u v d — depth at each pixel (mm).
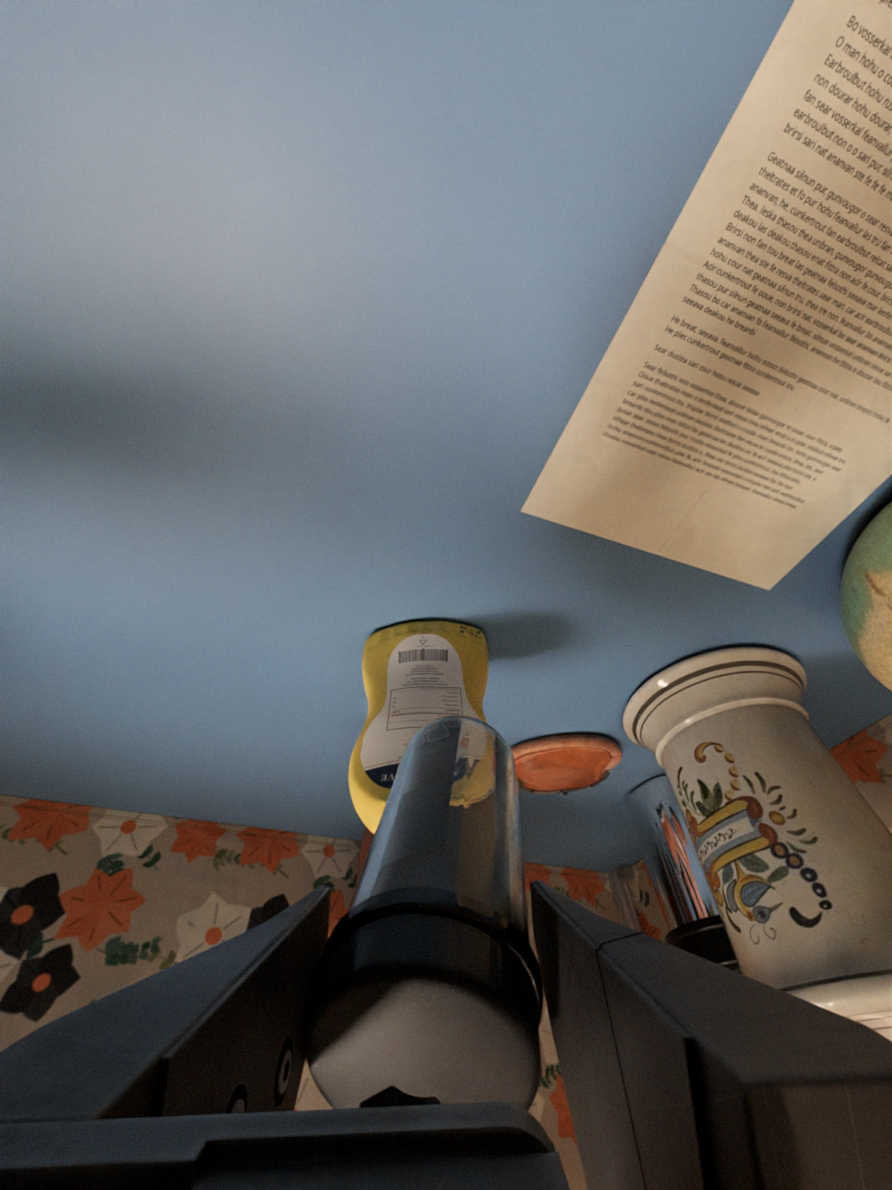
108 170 194
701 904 449
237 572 331
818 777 330
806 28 175
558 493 299
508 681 422
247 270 217
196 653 383
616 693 439
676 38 176
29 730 443
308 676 407
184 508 297
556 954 95
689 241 216
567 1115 516
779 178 203
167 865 533
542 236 213
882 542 276
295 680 410
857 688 448
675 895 471
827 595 367
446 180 200
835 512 316
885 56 181
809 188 205
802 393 263
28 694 409
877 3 172
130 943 476
